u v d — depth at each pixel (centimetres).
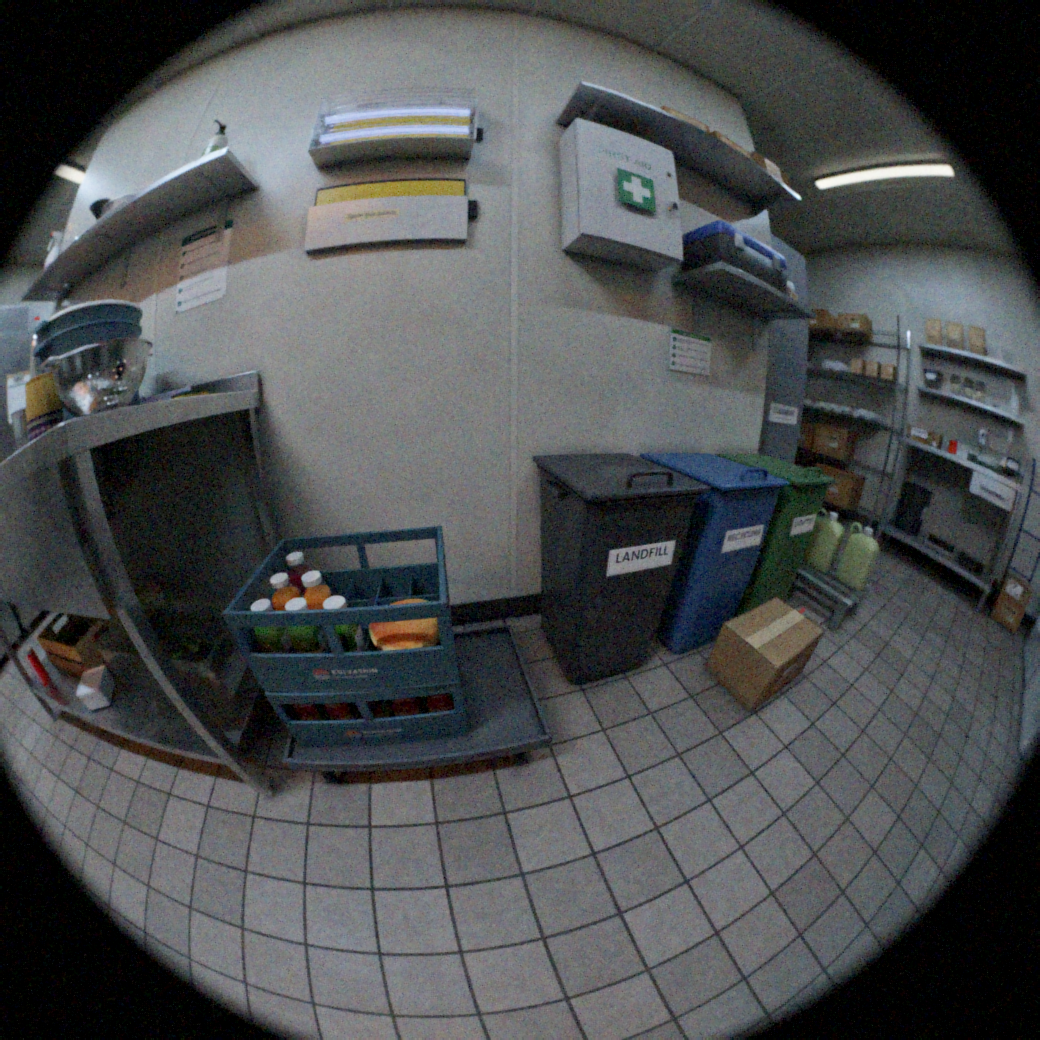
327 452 88.3
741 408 119.0
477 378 91.9
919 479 142.5
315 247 63.3
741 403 118.1
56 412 19.3
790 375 126.8
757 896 25.8
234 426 76.9
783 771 53.9
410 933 27.3
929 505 134.0
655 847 45.3
